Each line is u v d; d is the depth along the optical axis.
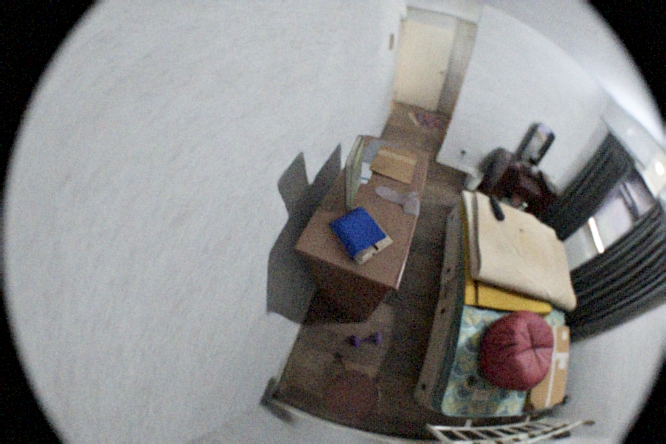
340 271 0.767
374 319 1.607
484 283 1.143
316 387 1.326
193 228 0.385
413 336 1.518
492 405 0.758
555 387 0.629
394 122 3.232
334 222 0.773
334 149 1.168
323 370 1.399
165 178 0.271
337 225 0.749
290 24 0.354
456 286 1.353
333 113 0.955
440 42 2.215
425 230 2.038
